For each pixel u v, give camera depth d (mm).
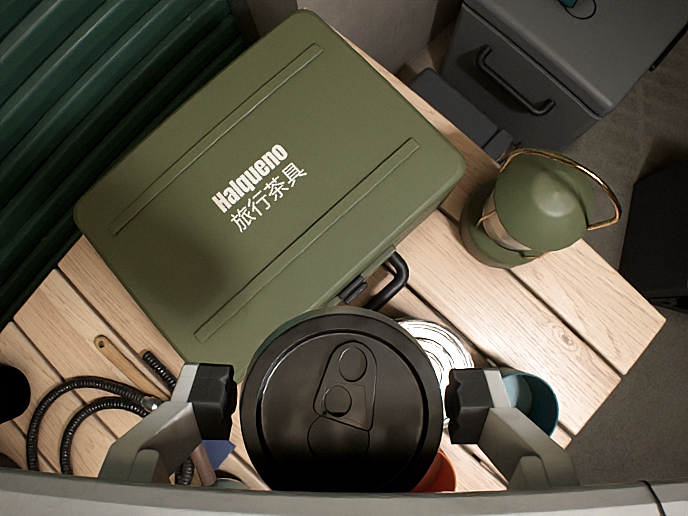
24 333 561
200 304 430
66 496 94
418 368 136
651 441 1175
